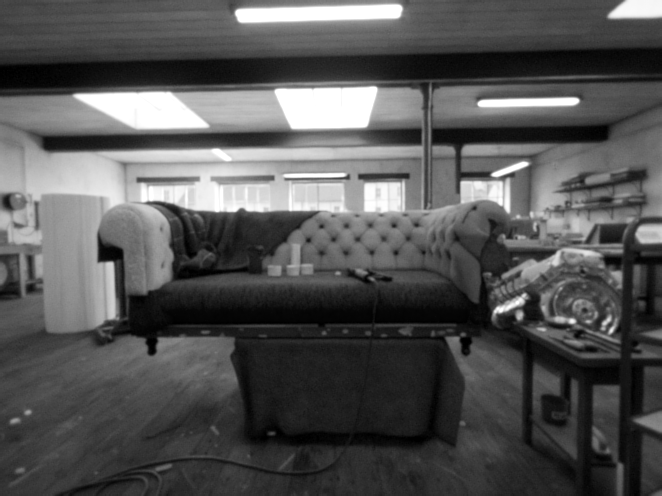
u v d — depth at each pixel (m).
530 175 9.161
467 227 1.483
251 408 1.604
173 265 1.713
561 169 7.891
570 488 1.333
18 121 5.944
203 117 5.843
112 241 1.526
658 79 3.926
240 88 4.043
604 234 4.112
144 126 6.397
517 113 5.817
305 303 1.540
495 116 5.957
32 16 3.120
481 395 2.101
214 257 1.925
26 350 3.027
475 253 1.493
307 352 1.585
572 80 3.927
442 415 1.579
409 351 1.569
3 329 3.726
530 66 3.815
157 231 1.595
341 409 1.587
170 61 3.924
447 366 1.571
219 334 1.600
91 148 6.815
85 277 3.604
